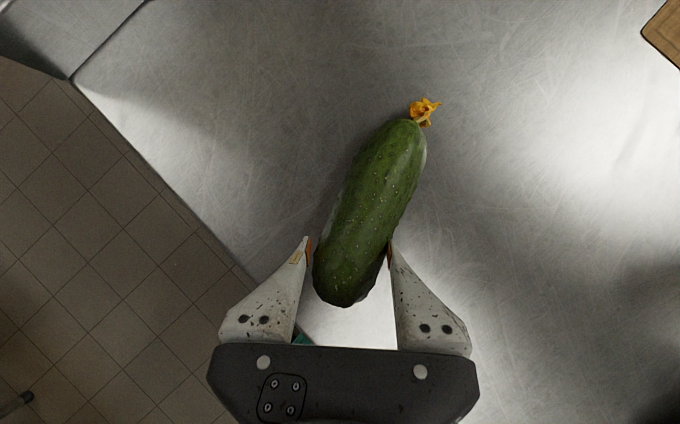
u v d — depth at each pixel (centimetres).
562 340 23.0
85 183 111.5
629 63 21.9
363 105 22.6
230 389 11.4
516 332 23.1
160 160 23.2
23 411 116.8
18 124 111.1
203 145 23.1
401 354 12.5
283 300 15.1
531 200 22.6
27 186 112.2
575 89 22.1
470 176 22.6
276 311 14.5
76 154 111.0
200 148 23.1
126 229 111.9
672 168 22.1
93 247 112.6
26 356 115.6
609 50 21.9
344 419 10.5
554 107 22.2
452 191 22.7
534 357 23.2
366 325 23.4
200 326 112.9
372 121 22.6
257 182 23.1
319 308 23.5
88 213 112.0
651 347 22.8
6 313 114.9
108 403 115.5
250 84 22.8
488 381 23.4
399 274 16.9
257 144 23.0
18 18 18.0
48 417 116.6
